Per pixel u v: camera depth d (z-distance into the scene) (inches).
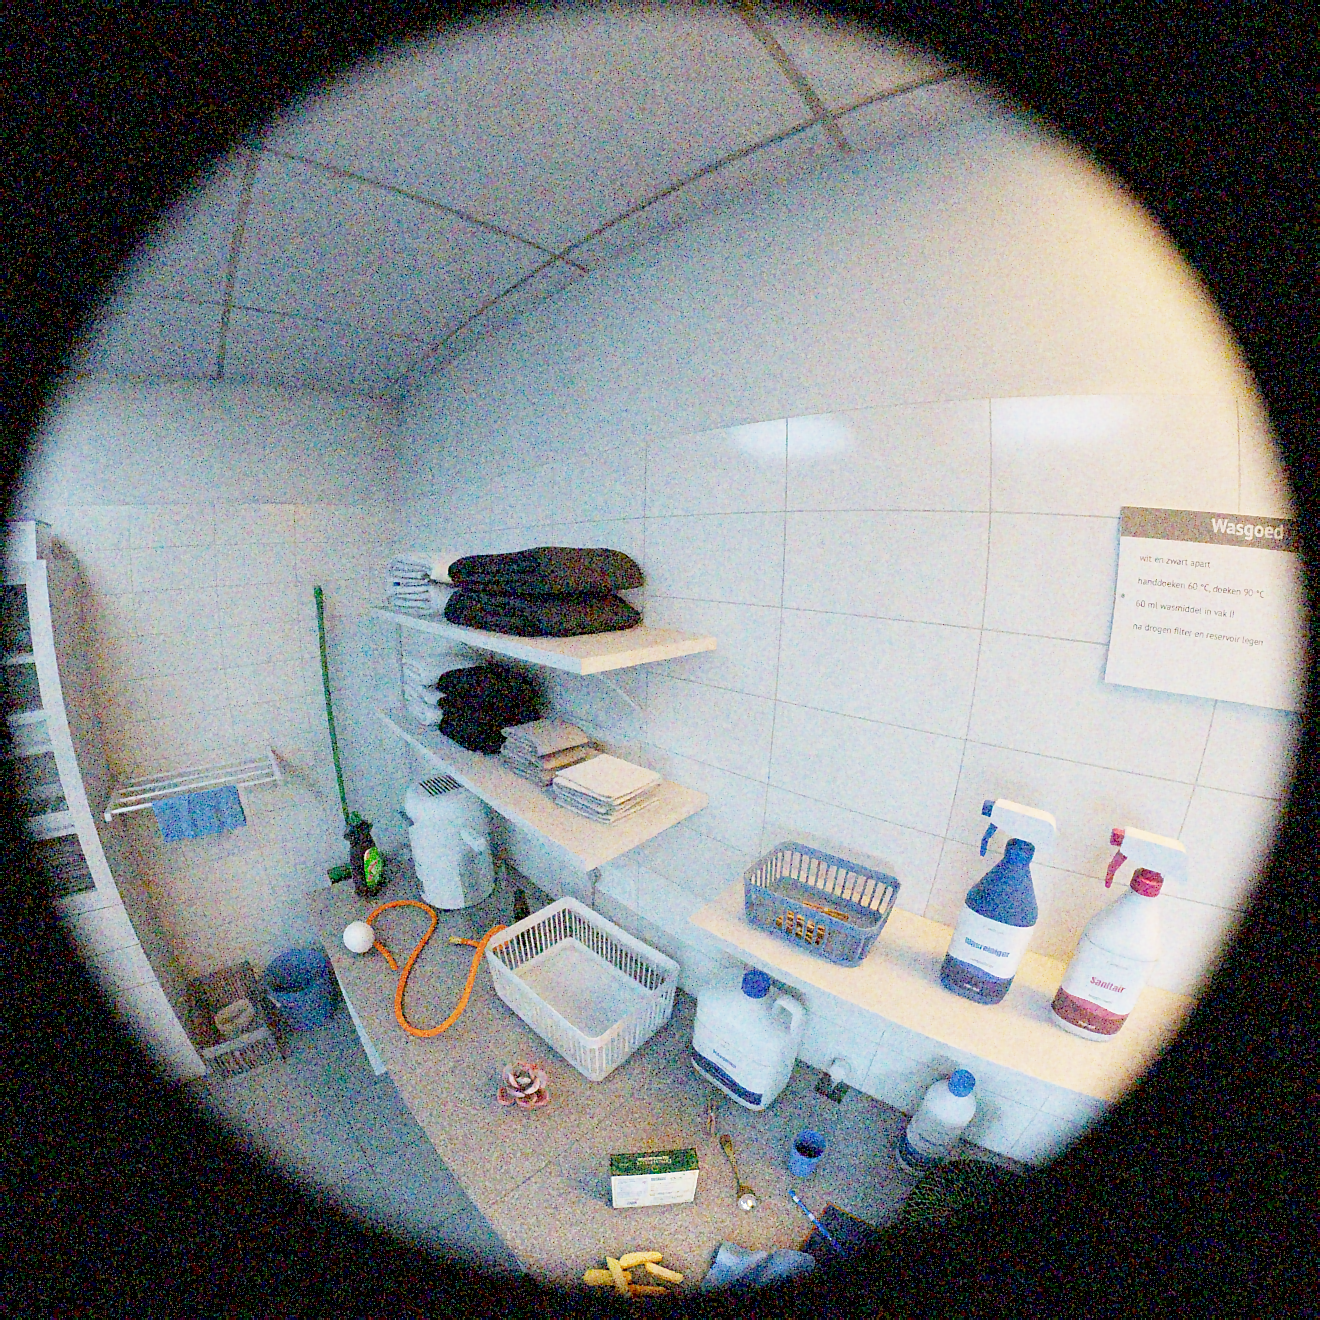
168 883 50.73
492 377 50.58
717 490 32.00
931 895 24.40
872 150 20.95
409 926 44.72
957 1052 15.57
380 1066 52.90
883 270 22.51
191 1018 45.76
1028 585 20.15
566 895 50.30
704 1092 28.65
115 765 45.72
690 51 15.49
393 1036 31.04
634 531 37.55
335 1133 41.82
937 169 18.93
